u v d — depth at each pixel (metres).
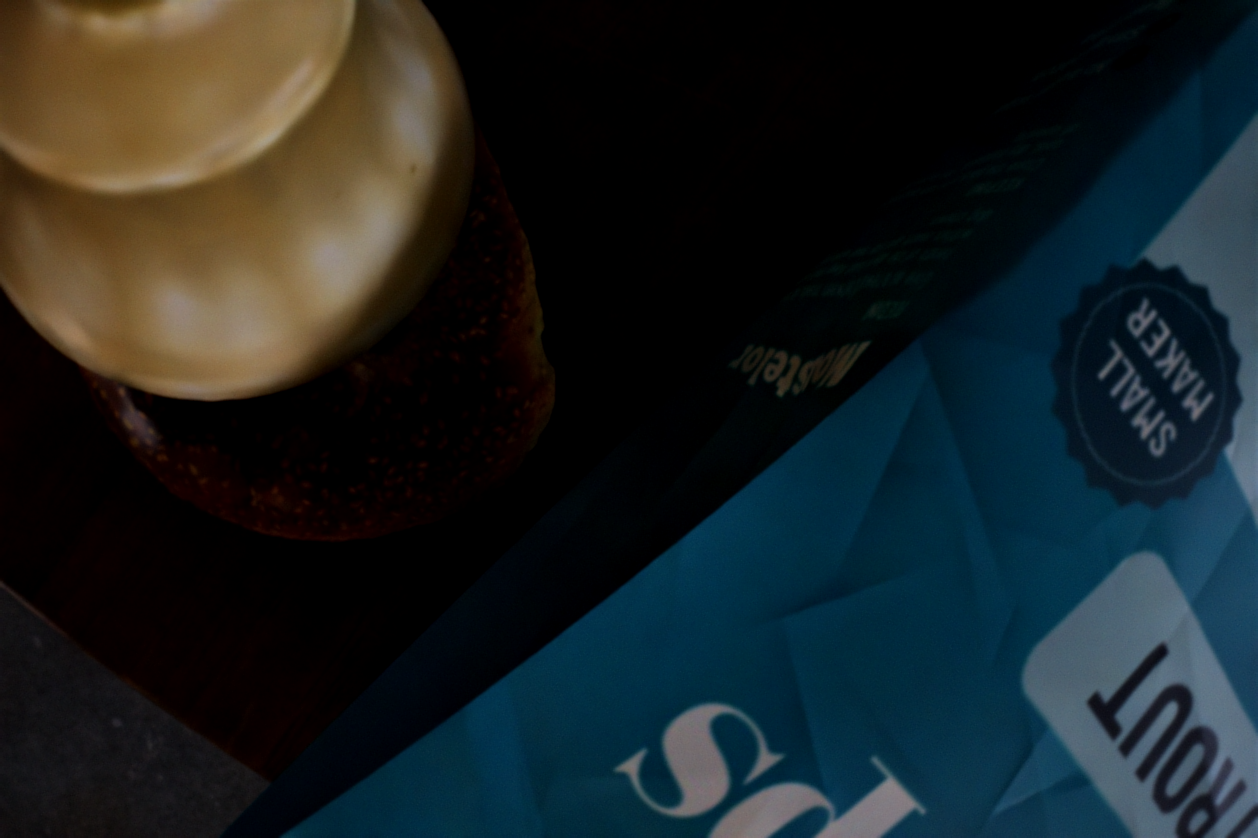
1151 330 0.105
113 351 0.109
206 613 0.168
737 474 0.145
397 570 0.176
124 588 0.164
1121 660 0.107
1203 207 0.107
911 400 0.102
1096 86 0.124
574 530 0.161
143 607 0.165
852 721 0.107
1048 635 0.105
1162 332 0.106
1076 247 0.104
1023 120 0.136
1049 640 0.105
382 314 0.123
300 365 0.119
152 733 0.827
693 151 0.182
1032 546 0.104
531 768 0.108
